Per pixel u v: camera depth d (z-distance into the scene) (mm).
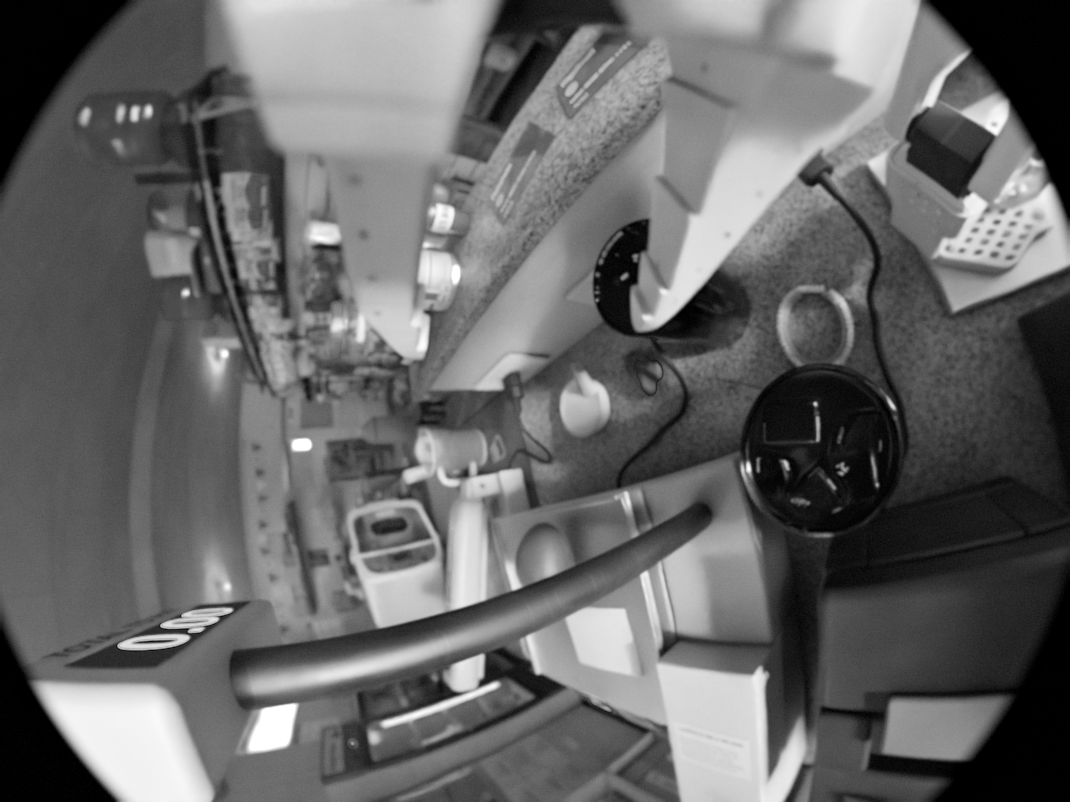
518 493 536
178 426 1963
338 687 66
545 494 513
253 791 727
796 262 197
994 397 74
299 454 7068
